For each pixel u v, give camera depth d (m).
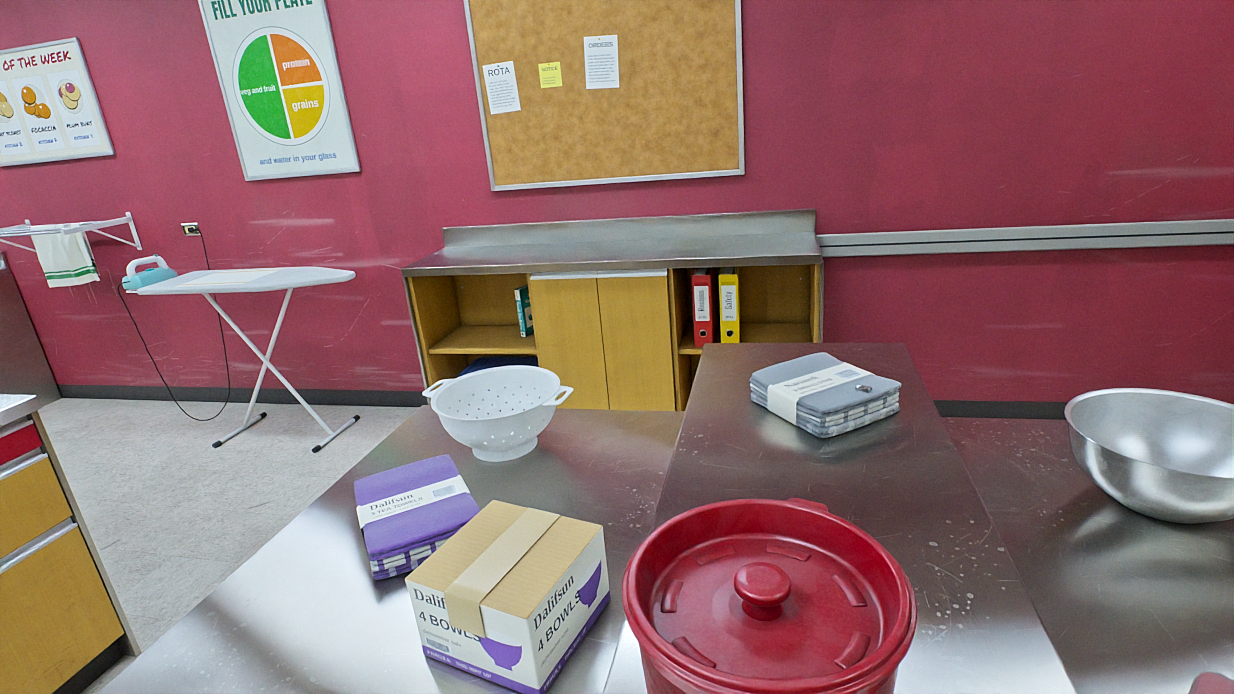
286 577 0.930
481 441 1.134
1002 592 0.586
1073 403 0.974
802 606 0.382
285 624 0.840
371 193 3.319
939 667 0.518
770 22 2.637
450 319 3.321
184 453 3.418
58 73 3.490
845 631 0.363
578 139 2.967
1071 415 0.965
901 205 2.763
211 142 3.432
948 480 0.758
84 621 1.897
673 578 0.416
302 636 0.817
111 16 3.310
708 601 0.394
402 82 3.079
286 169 3.372
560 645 0.725
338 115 3.200
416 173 3.224
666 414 1.313
